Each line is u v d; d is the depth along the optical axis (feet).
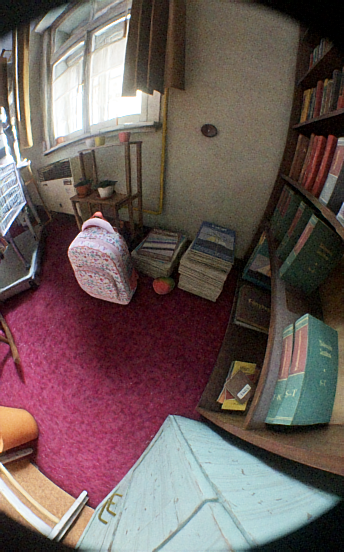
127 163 1.965
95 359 2.060
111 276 2.068
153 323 2.560
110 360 2.087
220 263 2.214
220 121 1.363
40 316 2.374
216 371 1.797
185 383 1.917
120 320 2.553
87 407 1.484
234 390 1.498
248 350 1.970
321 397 0.308
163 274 2.925
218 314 2.699
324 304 1.044
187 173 2.389
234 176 2.040
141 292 2.939
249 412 0.604
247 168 1.812
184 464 0.293
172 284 2.804
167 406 1.661
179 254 3.227
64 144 2.230
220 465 0.245
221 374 1.761
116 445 1.091
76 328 2.359
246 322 2.150
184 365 2.113
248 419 0.552
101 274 1.967
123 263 2.080
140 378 1.946
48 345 2.040
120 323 2.518
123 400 1.677
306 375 0.460
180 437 0.651
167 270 2.858
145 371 2.027
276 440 0.219
